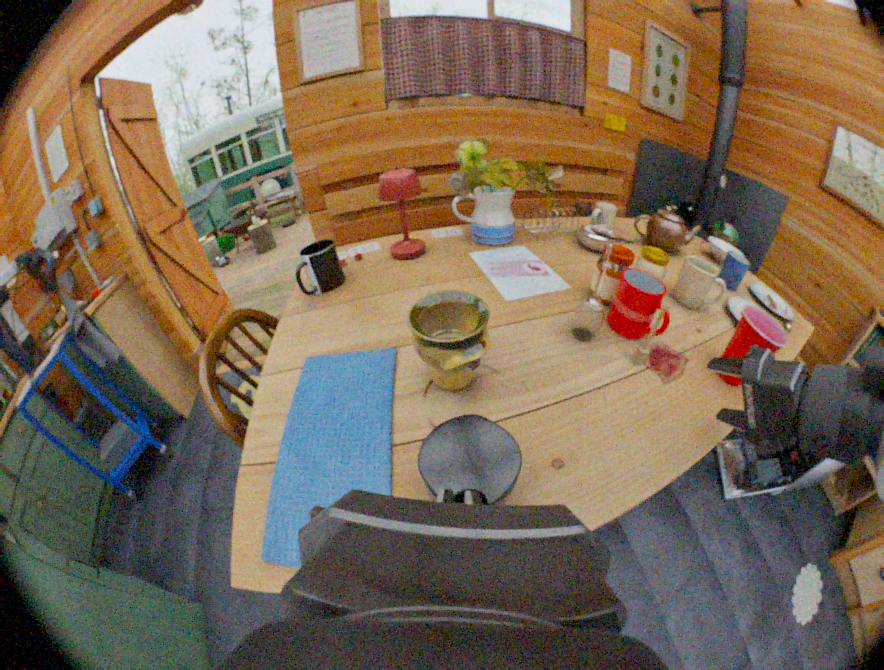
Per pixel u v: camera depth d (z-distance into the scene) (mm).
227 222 3325
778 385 139
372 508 80
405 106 782
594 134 980
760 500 608
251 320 468
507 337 410
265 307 1835
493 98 828
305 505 218
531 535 71
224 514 705
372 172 883
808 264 697
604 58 699
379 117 767
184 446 900
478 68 729
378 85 677
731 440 872
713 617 342
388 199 503
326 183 852
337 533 62
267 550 173
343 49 533
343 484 242
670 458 244
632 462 250
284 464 249
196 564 494
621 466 249
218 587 461
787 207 733
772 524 500
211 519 669
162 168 768
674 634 358
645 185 1195
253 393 958
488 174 524
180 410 986
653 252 419
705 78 719
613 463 253
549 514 85
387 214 1023
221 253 2598
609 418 297
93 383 573
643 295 339
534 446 279
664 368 346
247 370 1333
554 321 434
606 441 274
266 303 1878
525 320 440
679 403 298
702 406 288
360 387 339
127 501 540
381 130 805
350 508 76
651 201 1280
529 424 301
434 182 981
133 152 480
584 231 621
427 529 72
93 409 619
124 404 758
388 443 282
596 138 996
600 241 599
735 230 955
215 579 481
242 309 442
